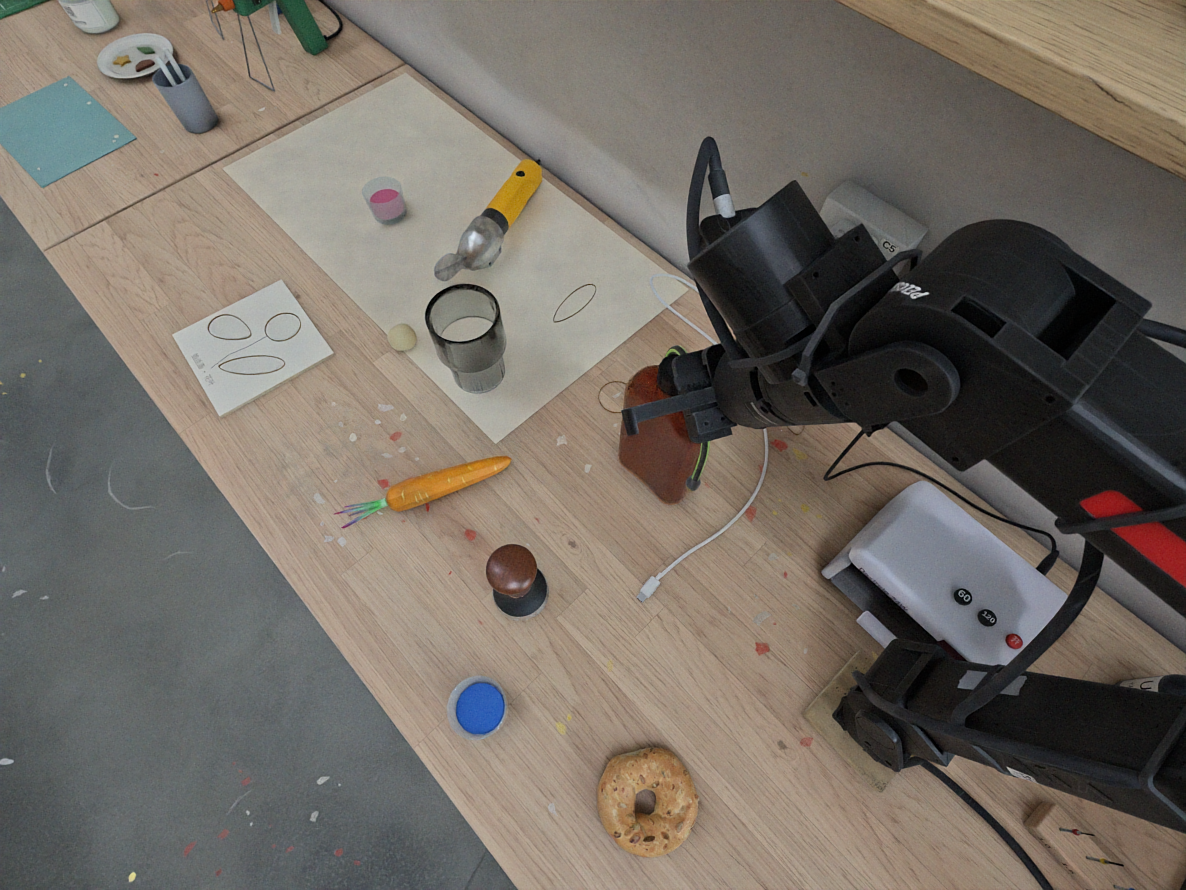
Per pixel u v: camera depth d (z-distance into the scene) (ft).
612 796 1.736
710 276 0.933
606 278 2.683
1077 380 0.642
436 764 1.846
